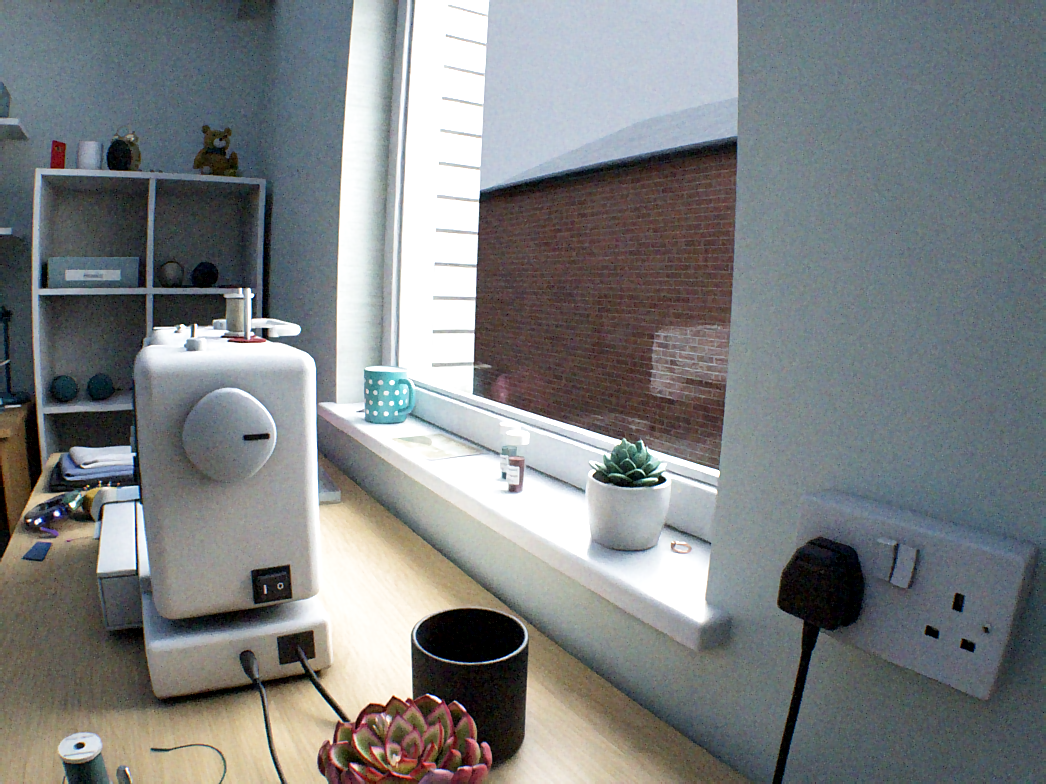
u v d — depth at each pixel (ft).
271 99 6.409
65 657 1.648
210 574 1.582
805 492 1.386
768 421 1.471
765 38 1.401
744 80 1.467
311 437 1.713
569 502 2.461
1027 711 0.935
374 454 3.739
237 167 6.370
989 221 1.014
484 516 2.404
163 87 6.317
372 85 4.187
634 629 1.883
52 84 5.627
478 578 2.712
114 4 5.830
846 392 1.295
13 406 5.077
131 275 5.543
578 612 2.120
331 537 2.895
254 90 6.901
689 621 1.544
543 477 2.795
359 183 4.243
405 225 4.243
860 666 1.251
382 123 4.269
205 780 1.270
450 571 2.614
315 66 4.834
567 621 2.175
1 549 5.857
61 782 1.148
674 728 1.611
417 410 3.991
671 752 1.506
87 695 1.493
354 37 4.060
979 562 0.947
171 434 1.494
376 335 4.457
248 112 6.906
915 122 1.118
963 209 1.055
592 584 1.868
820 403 1.350
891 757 1.167
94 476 3.226
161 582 1.514
